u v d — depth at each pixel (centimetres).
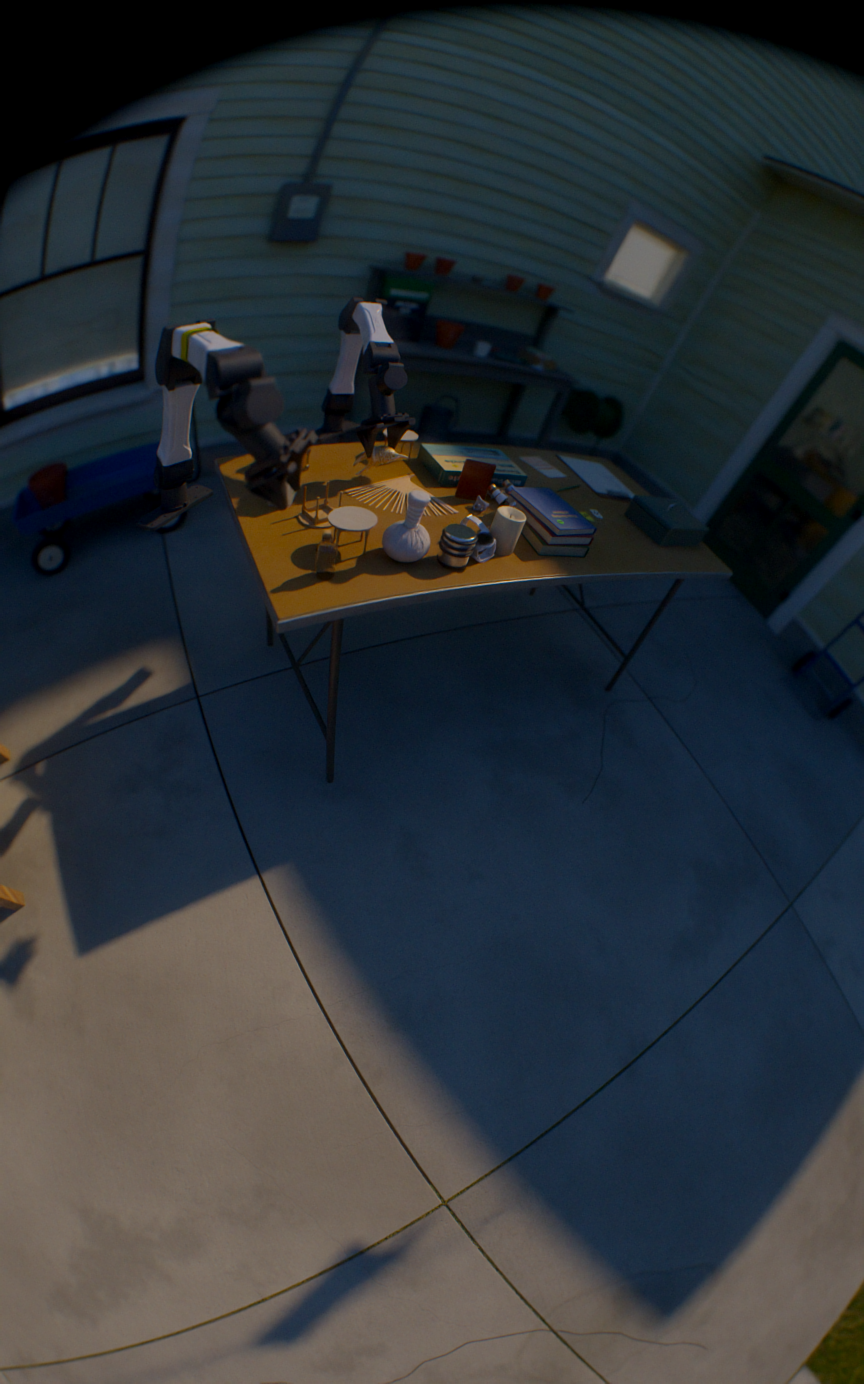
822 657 282.6
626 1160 121.4
